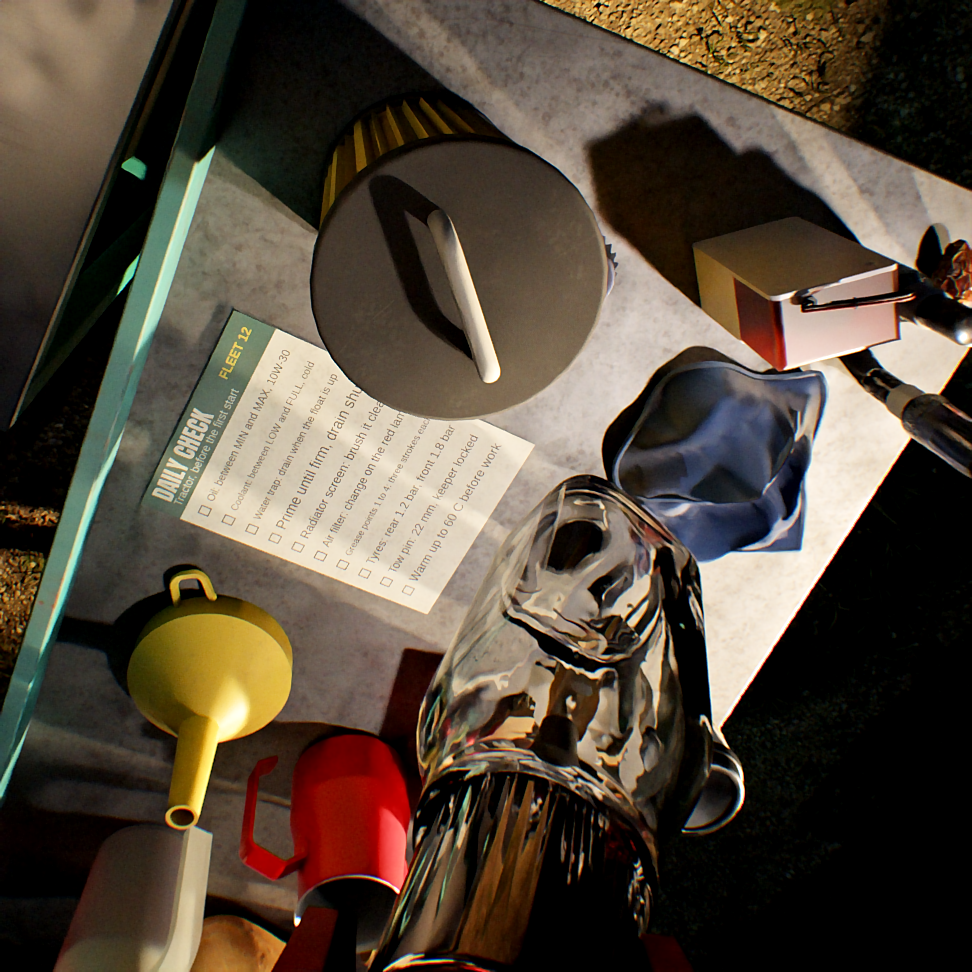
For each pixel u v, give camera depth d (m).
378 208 0.296
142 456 0.524
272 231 0.480
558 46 0.455
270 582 0.562
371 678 0.595
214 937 0.630
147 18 0.491
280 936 0.679
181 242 0.461
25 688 0.506
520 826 0.093
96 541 0.543
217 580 0.559
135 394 0.509
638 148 0.476
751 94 0.470
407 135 0.357
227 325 0.496
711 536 0.542
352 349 0.314
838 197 0.493
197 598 0.560
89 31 0.492
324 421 0.522
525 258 0.305
